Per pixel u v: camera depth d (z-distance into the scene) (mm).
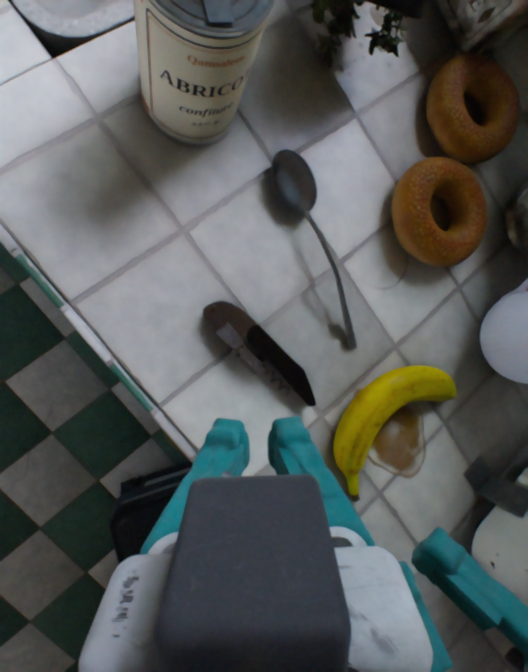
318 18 269
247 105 282
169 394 266
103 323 251
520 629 143
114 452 1045
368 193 317
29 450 978
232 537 66
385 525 327
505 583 297
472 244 312
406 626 69
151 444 1078
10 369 961
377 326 322
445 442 348
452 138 317
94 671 64
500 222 367
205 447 151
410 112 331
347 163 310
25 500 975
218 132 262
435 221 341
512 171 372
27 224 236
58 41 245
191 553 63
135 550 834
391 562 83
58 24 237
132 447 1061
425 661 66
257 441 288
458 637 357
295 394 295
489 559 311
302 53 296
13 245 232
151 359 261
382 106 321
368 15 316
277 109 290
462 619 358
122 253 254
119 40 251
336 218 307
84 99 245
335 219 307
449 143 322
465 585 154
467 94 342
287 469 137
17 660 968
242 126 281
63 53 259
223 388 278
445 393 315
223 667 52
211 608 54
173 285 266
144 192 258
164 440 1090
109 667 64
